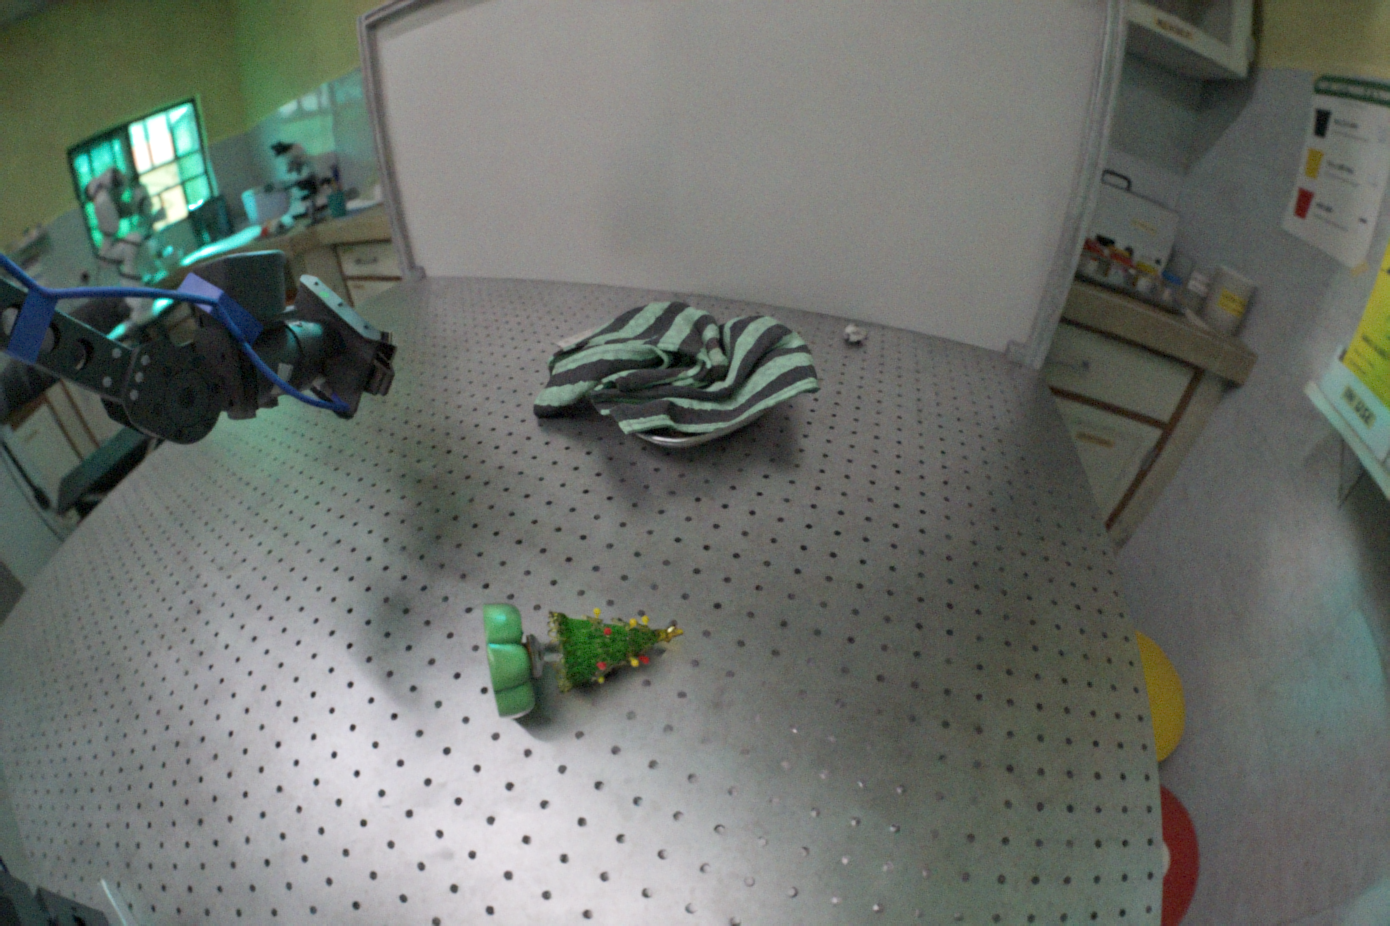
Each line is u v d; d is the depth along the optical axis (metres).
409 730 0.260
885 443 0.501
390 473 0.457
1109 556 0.372
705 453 0.486
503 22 0.570
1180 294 0.791
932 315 0.696
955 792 0.236
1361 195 0.213
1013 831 0.209
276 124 1.670
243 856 0.159
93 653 0.221
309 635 0.303
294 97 1.541
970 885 0.188
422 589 0.353
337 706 0.263
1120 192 0.741
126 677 0.221
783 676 0.307
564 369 0.524
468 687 0.291
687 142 0.648
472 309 0.791
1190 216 0.780
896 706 0.286
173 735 0.203
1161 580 0.806
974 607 0.342
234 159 1.781
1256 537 0.524
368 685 0.281
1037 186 0.516
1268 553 0.483
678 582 0.367
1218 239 0.674
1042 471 0.468
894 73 0.494
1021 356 0.652
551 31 0.570
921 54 0.464
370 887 0.175
